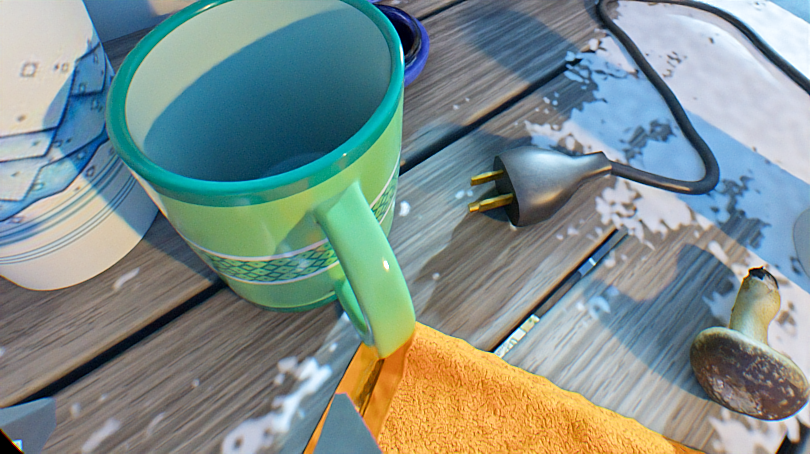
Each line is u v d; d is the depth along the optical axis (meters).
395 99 0.153
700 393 0.191
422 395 0.176
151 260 0.209
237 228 0.137
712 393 0.181
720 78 0.324
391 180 0.180
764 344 0.179
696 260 0.231
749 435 0.182
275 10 0.193
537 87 0.319
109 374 0.179
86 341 0.186
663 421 0.183
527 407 0.174
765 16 0.380
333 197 0.141
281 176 0.129
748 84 0.322
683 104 0.304
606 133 0.282
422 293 0.209
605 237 0.238
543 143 0.273
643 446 0.169
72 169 0.167
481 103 0.291
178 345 0.188
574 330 0.204
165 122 0.169
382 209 0.182
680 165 0.270
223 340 0.190
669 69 0.327
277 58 0.208
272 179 0.128
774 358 0.173
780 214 0.253
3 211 0.156
